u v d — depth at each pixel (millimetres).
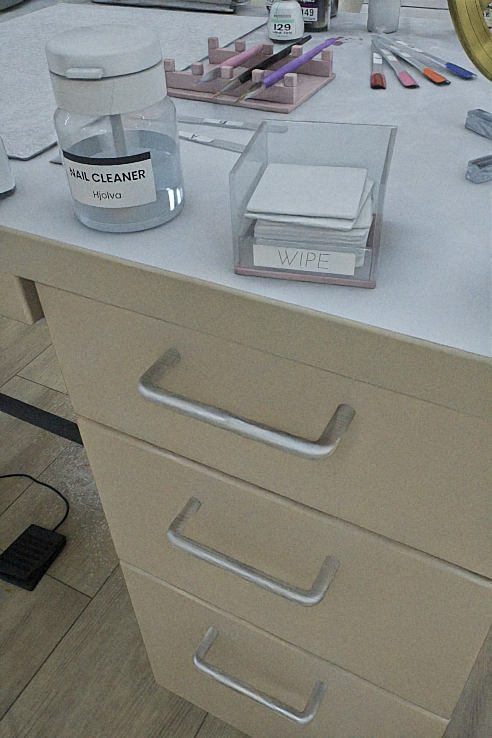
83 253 325
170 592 610
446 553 378
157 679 793
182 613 627
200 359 379
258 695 562
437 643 441
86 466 1210
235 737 844
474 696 871
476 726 843
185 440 439
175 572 577
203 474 454
